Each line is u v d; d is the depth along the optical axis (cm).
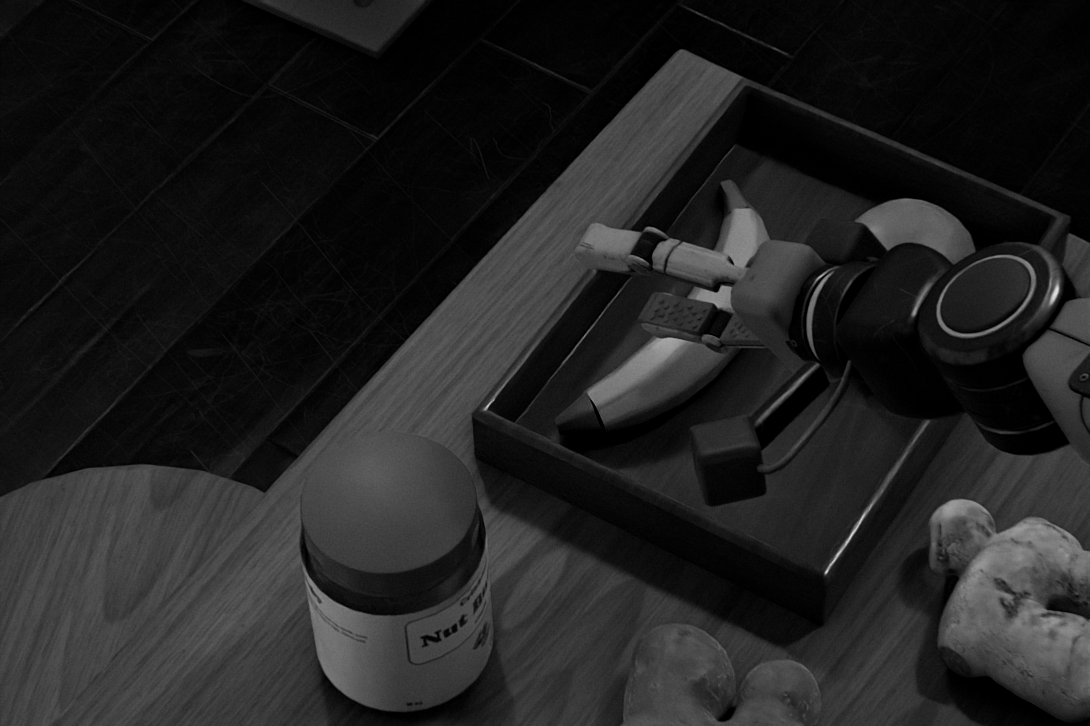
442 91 256.2
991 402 100.2
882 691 126.5
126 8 264.4
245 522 133.4
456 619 121.5
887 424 135.4
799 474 133.7
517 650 128.5
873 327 103.1
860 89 255.1
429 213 247.0
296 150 252.1
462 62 258.5
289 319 239.8
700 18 261.3
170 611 130.3
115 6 264.6
